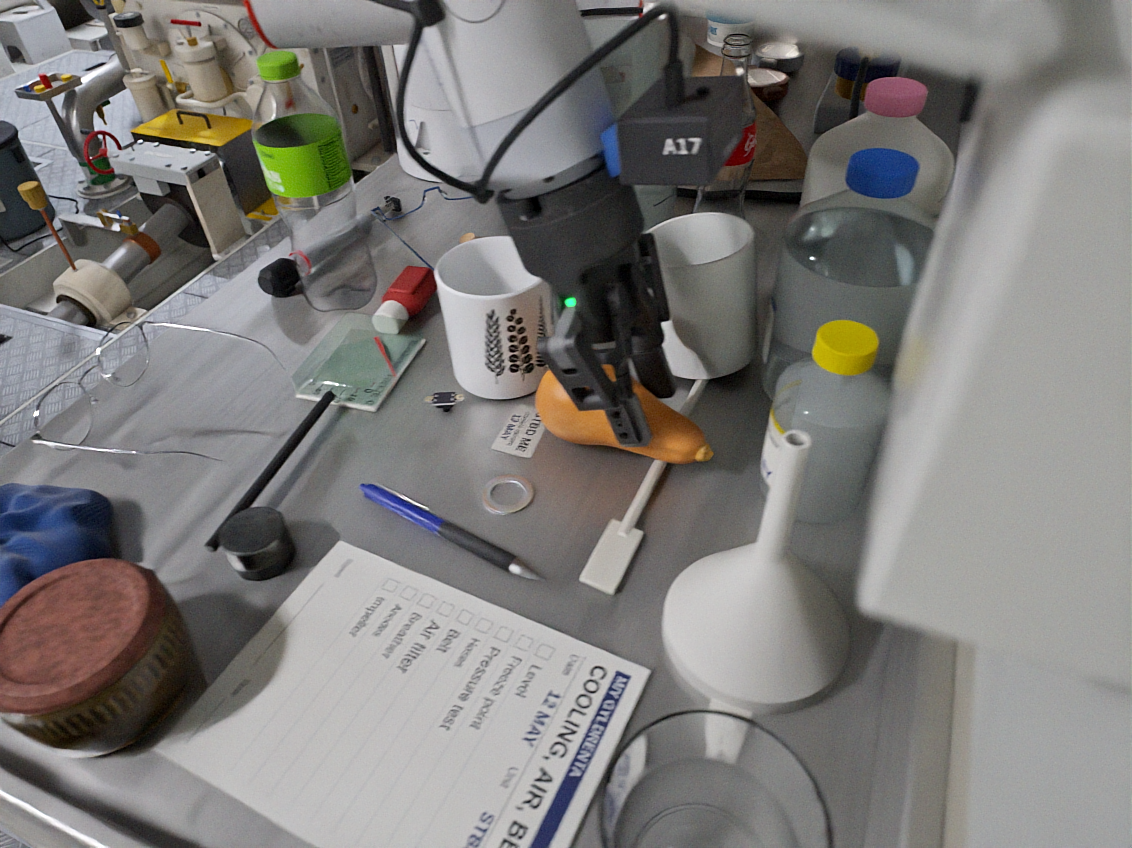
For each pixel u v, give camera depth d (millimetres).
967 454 101
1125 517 98
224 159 2635
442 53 372
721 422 557
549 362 431
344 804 370
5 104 3483
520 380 571
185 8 2502
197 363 631
